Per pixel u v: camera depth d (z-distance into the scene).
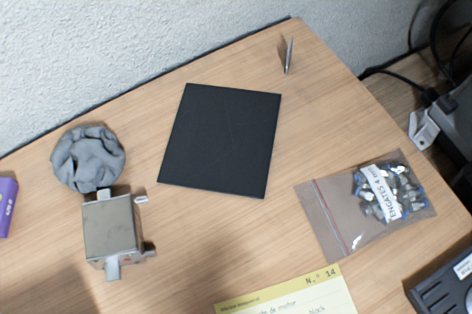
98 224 0.345
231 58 0.458
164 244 0.366
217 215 0.376
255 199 0.381
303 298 0.337
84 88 0.448
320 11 0.550
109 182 0.382
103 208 0.351
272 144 0.402
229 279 0.349
